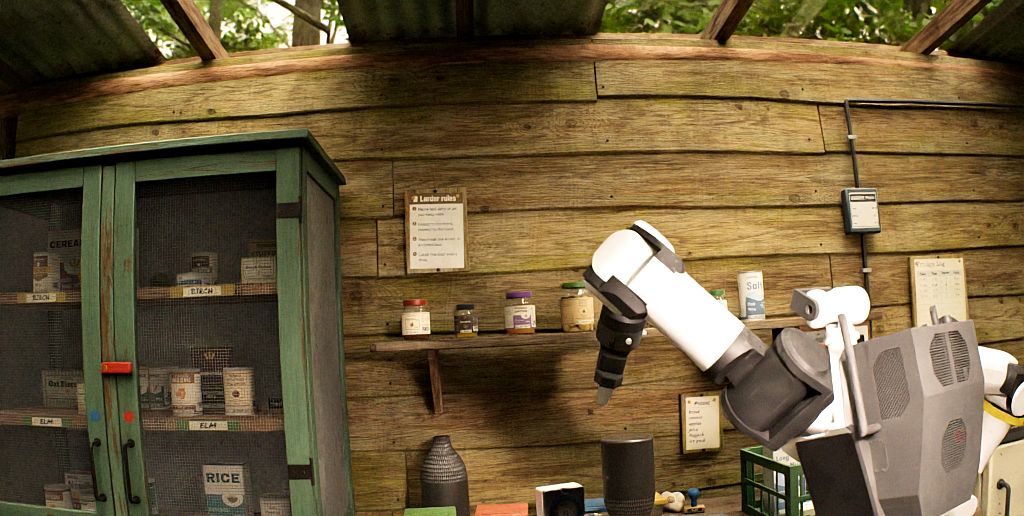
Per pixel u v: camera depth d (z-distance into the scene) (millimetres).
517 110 2130
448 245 2042
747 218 2146
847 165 2188
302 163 1572
